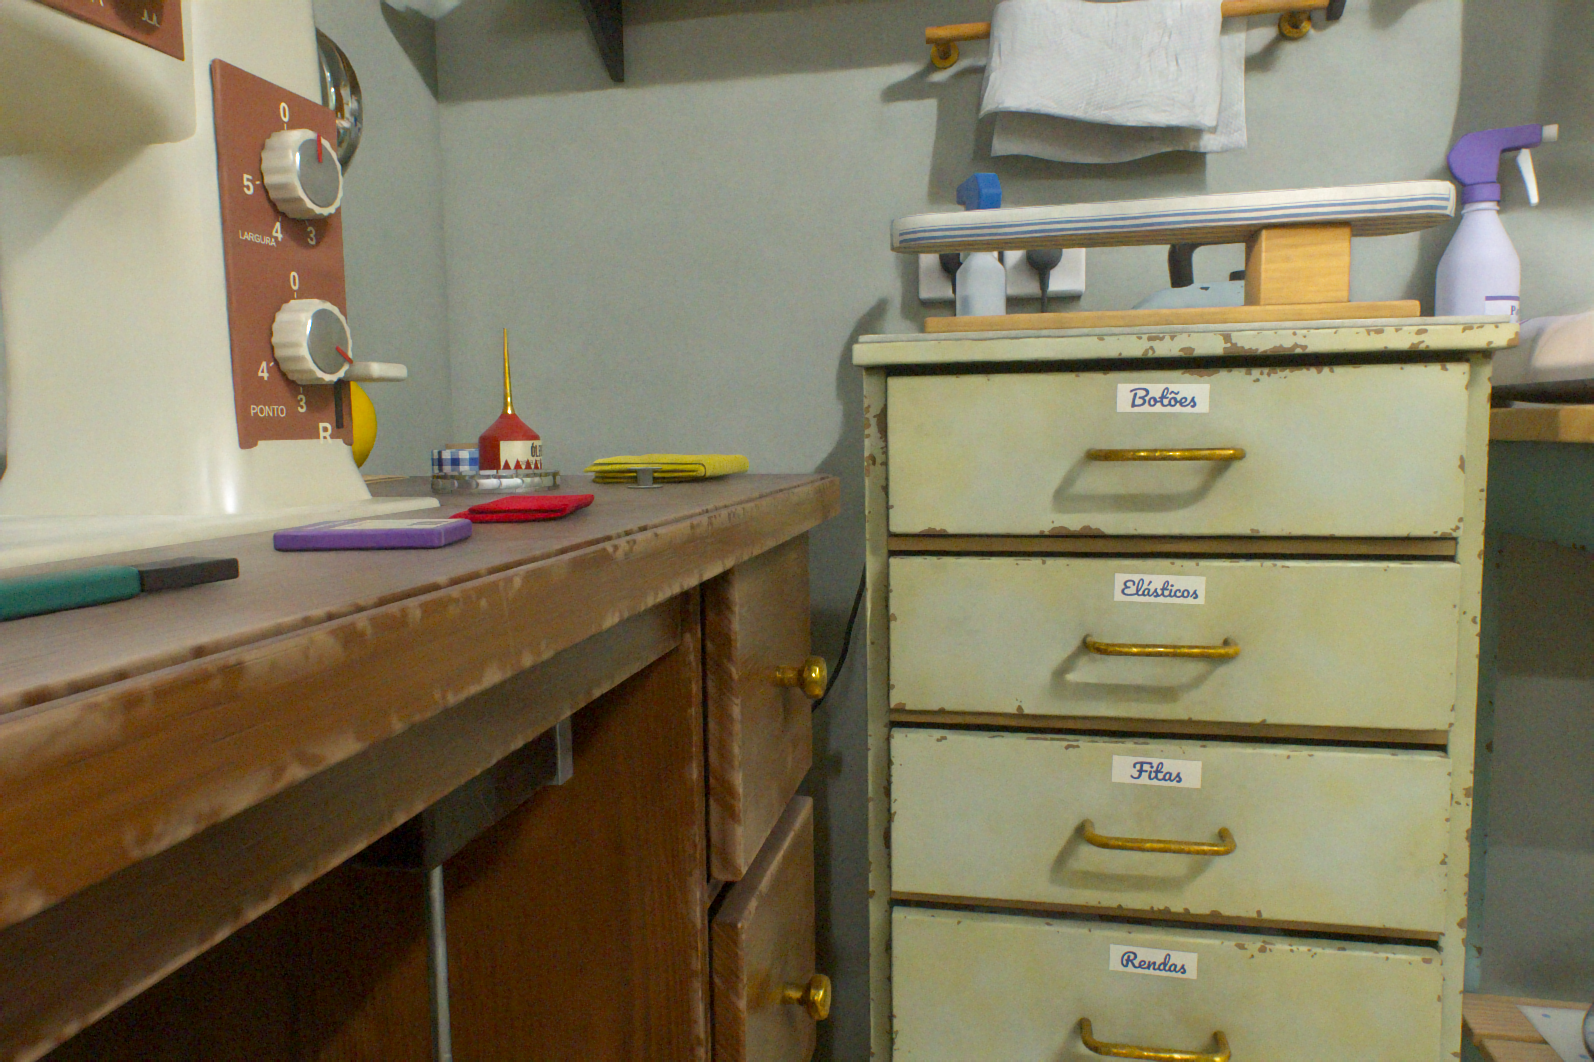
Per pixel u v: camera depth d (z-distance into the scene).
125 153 0.398
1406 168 1.057
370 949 0.589
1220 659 0.755
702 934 0.553
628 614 0.350
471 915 0.574
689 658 0.534
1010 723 0.810
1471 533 0.730
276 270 0.429
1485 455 0.724
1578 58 1.017
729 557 0.472
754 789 0.587
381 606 0.219
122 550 0.317
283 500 0.426
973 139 1.139
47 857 0.141
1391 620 0.729
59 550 0.297
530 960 0.569
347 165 0.505
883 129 1.157
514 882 0.567
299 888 0.251
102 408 0.410
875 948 0.848
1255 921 0.787
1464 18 1.034
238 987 0.610
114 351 0.408
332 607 0.209
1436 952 0.753
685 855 0.545
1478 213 0.997
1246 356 0.741
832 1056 1.274
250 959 0.607
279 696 0.185
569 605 0.305
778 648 0.644
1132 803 0.777
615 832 0.552
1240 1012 0.776
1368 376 0.717
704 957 0.557
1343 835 0.749
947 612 0.792
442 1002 0.448
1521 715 1.083
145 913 0.207
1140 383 0.748
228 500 0.404
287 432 0.436
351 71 0.498
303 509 0.420
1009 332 0.755
